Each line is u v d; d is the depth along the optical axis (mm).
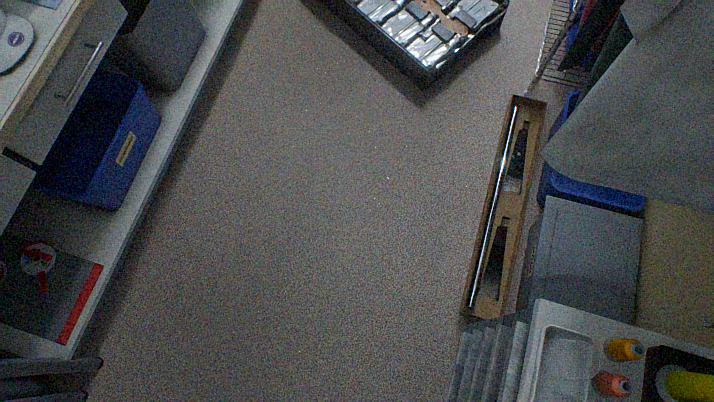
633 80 662
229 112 2006
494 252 1742
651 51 606
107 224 1626
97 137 1738
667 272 1354
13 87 1021
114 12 1257
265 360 1663
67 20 1077
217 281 1765
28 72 1032
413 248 1776
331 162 1909
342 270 1759
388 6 1990
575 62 963
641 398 762
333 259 1775
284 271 1767
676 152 783
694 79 615
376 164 1898
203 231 1833
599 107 747
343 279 1748
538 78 1841
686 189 884
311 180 1886
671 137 748
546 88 1982
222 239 1819
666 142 764
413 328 1679
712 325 1084
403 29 1944
